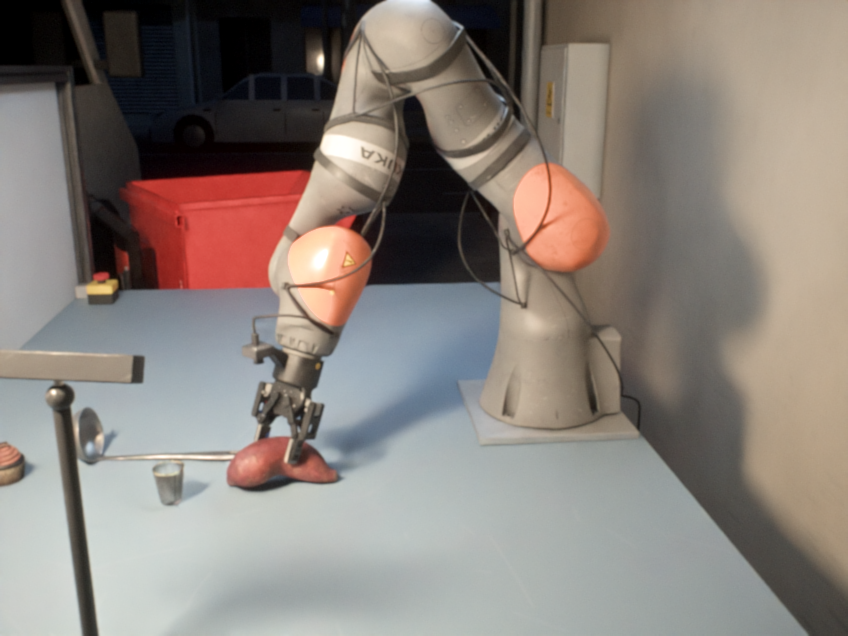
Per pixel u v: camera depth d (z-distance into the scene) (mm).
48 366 815
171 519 1247
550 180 1326
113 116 4234
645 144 2663
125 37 3868
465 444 1500
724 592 1080
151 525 1231
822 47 1684
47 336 2083
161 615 1030
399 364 1900
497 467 1414
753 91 1967
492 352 1983
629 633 1001
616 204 2954
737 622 1022
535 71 3903
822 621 1735
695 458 2343
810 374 1757
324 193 1319
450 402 1687
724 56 2108
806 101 1746
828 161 1673
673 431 2494
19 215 2013
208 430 1552
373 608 1045
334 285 1281
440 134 1386
